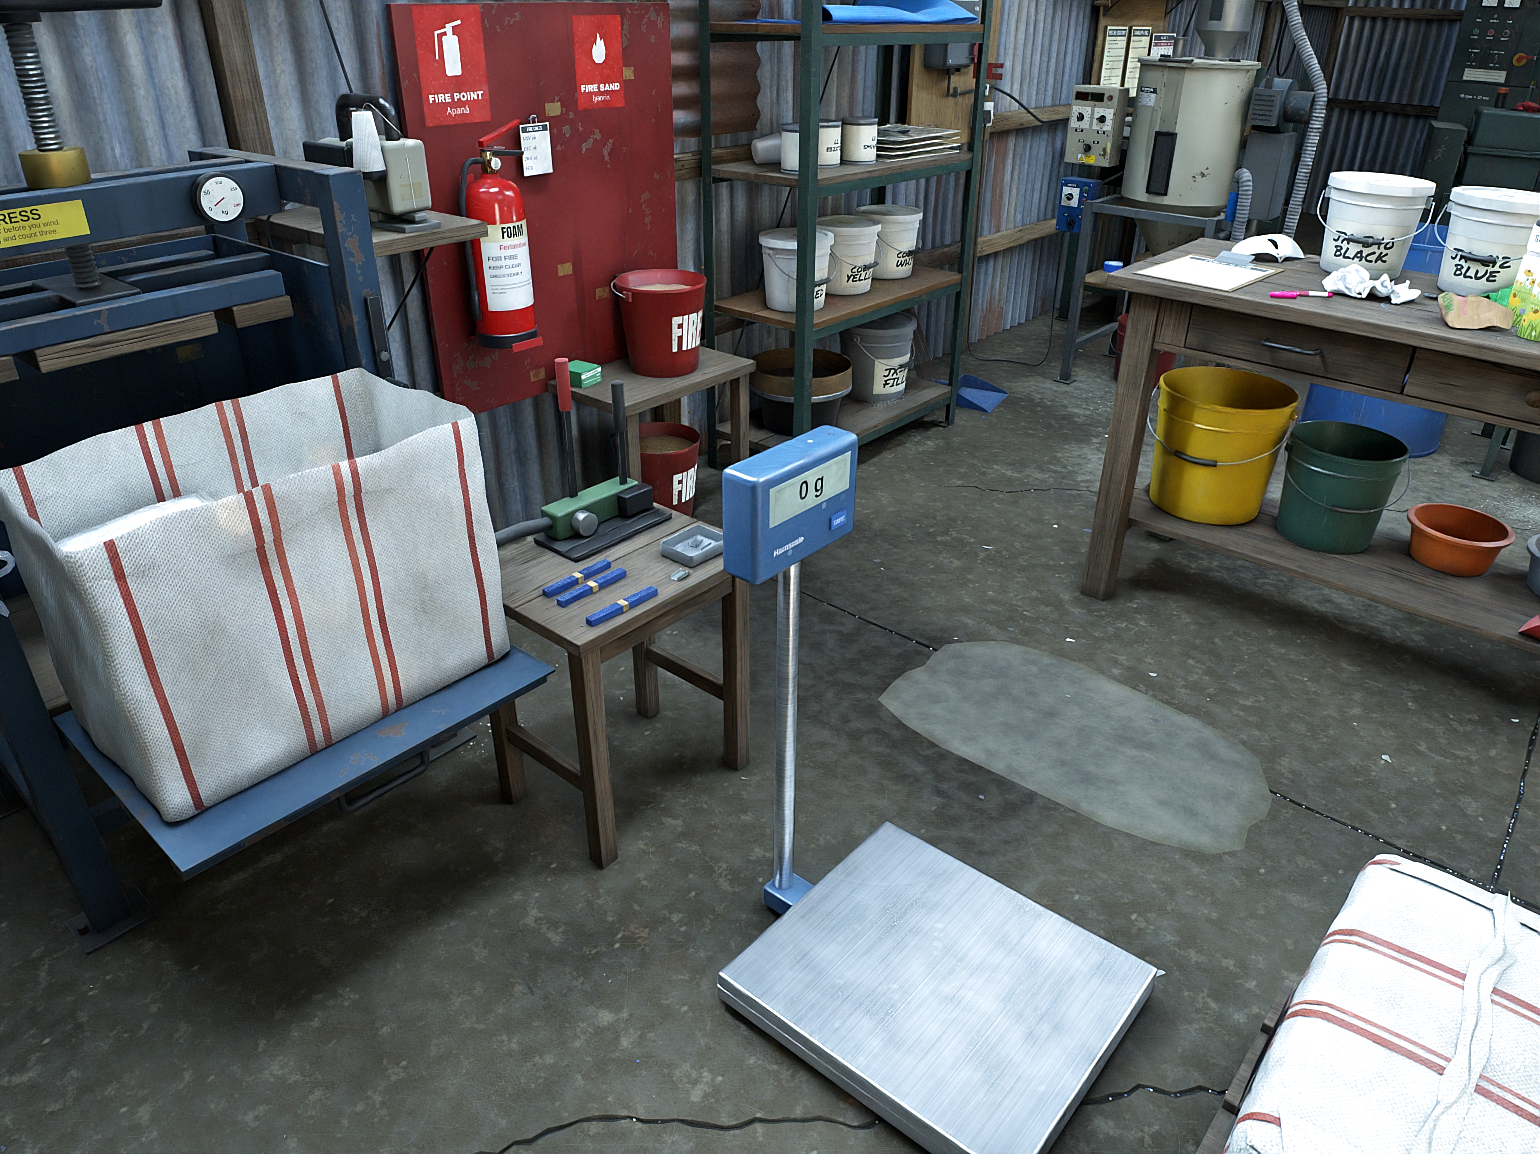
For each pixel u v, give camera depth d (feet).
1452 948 3.712
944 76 12.349
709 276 10.269
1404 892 3.988
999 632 8.413
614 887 5.966
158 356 6.300
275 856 6.137
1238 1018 5.188
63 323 4.868
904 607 8.748
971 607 8.756
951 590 9.005
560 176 8.660
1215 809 6.563
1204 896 5.919
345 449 5.649
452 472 4.905
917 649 8.186
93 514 4.754
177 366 6.407
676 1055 5.005
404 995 5.285
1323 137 25.462
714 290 10.956
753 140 9.899
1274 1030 4.036
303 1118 4.671
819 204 11.825
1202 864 6.143
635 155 9.194
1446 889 3.993
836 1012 4.925
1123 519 8.547
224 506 4.093
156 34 6.290
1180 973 5.441
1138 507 8.830
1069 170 16.132
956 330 12.032
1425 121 23.905
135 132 6.387
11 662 4.774
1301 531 8.161
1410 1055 3.316
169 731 4.218
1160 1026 5.152
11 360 4.732
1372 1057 3.324
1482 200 6.882
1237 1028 5.136
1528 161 16.810
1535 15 20.533
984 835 6.362
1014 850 6.249
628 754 7.024
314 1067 4.905
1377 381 6.819
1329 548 8.084
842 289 10.713
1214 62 11.508
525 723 7.312
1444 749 7.096
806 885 5.731
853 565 9.388
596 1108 4.752
